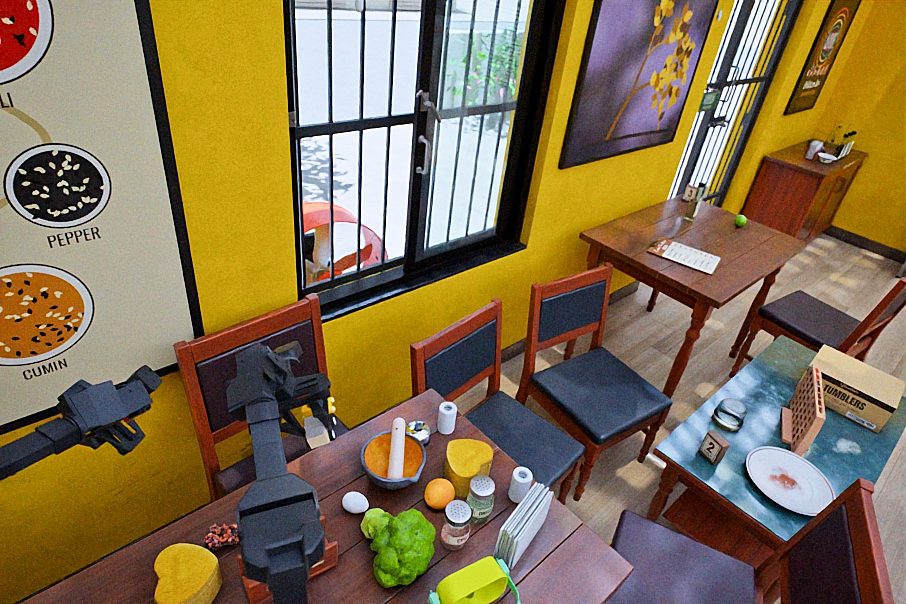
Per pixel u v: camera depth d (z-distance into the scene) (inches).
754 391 86.38
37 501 58.23
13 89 40.72
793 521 66.31
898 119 171.09
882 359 131.87
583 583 44.70
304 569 26.36
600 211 112.31
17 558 59.74
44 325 49.80
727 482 70.21
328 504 48.02
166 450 66.53
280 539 26.41
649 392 88.66
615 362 94.24
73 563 65.01
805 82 156.86
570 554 46.73
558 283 85.50
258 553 25.67
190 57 48.45
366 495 49.23
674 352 124.33
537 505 45.73
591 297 91.57
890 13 165.30
